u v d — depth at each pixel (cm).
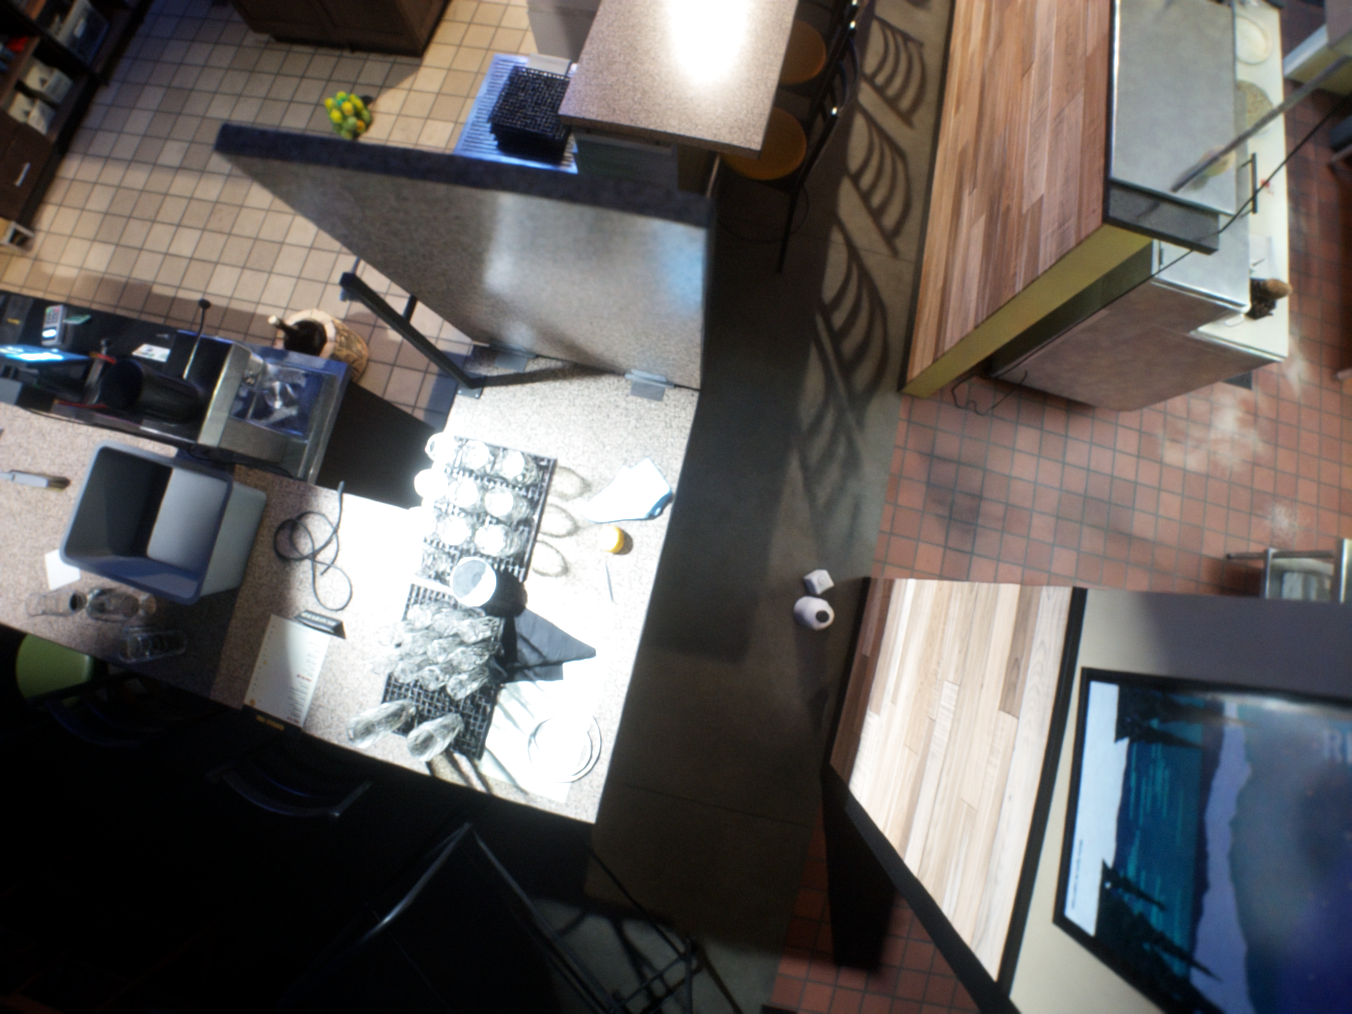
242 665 142.4
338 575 146.0
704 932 228.0
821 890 230.3
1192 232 118.1
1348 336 268.1
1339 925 50.5
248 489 140.6
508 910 210.0
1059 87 155.4
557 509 148.4
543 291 96.5
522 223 69.4
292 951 226.2
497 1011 222.7
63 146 288.9
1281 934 55.4
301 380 173.0
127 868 231.2
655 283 81.3
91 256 279.4
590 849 214.0
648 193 61.1
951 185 241.0
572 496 148.9
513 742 139.5
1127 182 118.5
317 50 298.3
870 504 255.6
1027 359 224.1
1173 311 165.4
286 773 238.4
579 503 148.6
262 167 65.9
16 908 227.8
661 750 240.2
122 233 281.3
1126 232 123.8
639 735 241.3
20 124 262.6
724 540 253.7
